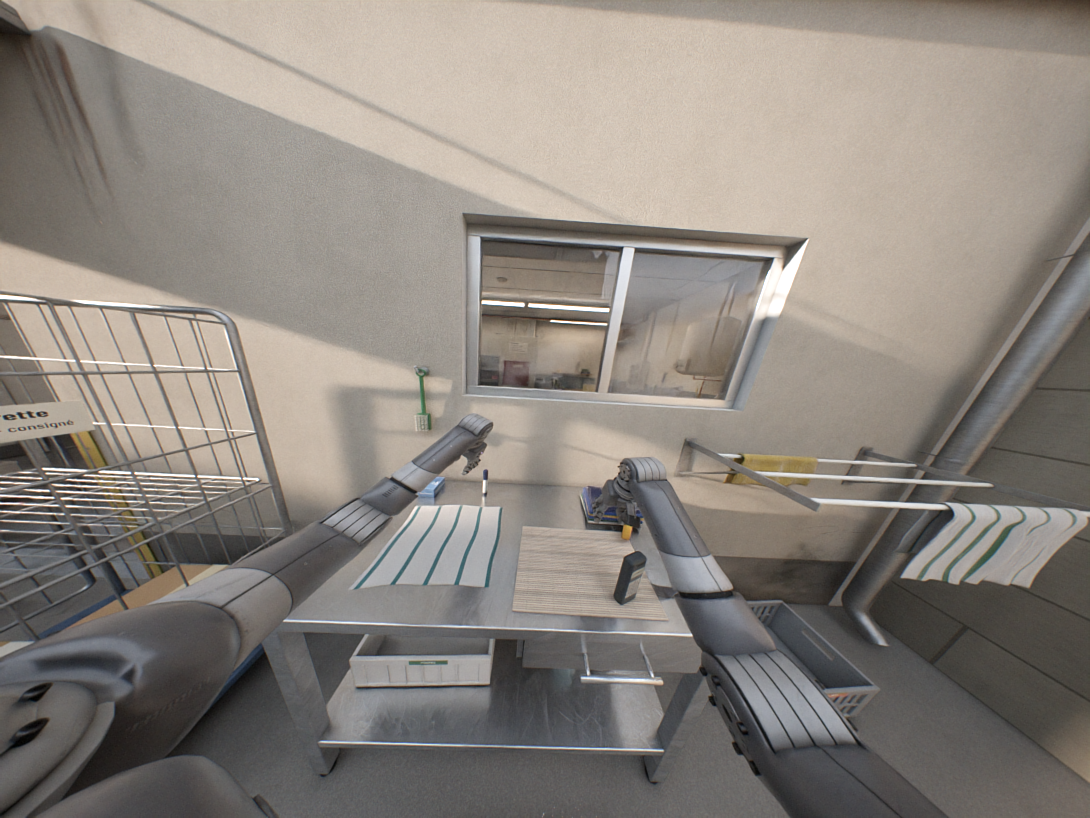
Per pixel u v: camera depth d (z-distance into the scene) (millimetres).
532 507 820
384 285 755
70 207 690
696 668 491
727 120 636
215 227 706
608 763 683
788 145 652
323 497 1000
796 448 937
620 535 701
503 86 614
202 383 849
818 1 570
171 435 911
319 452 935
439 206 692
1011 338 811
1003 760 732
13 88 612
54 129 637
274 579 200
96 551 886
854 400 877
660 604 498
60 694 98
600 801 622
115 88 613
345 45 590
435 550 608
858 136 647
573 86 614
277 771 638
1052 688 757
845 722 187
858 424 906
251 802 61
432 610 462
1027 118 637
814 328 799
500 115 631
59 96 617
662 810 614
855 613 1054
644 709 670
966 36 589
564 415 891
